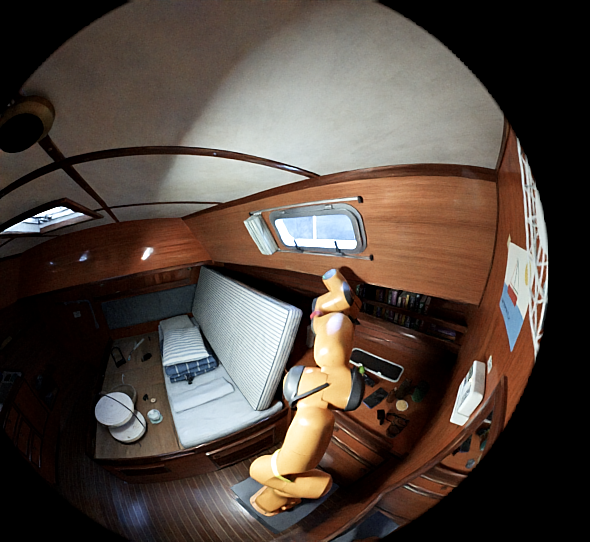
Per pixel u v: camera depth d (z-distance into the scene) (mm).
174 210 1161
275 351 904
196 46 81
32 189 203
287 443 292
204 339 1883
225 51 97
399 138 226
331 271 726
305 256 941
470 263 297
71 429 700
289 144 357
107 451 509
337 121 238
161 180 543
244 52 101
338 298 648
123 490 362
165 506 369
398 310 773
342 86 144
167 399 1156
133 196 662
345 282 687
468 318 432
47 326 1375
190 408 980
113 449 550
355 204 546
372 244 601
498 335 97
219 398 1090
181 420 873
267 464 309
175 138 296
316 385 357
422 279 503
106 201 626
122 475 445
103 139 211
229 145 363
